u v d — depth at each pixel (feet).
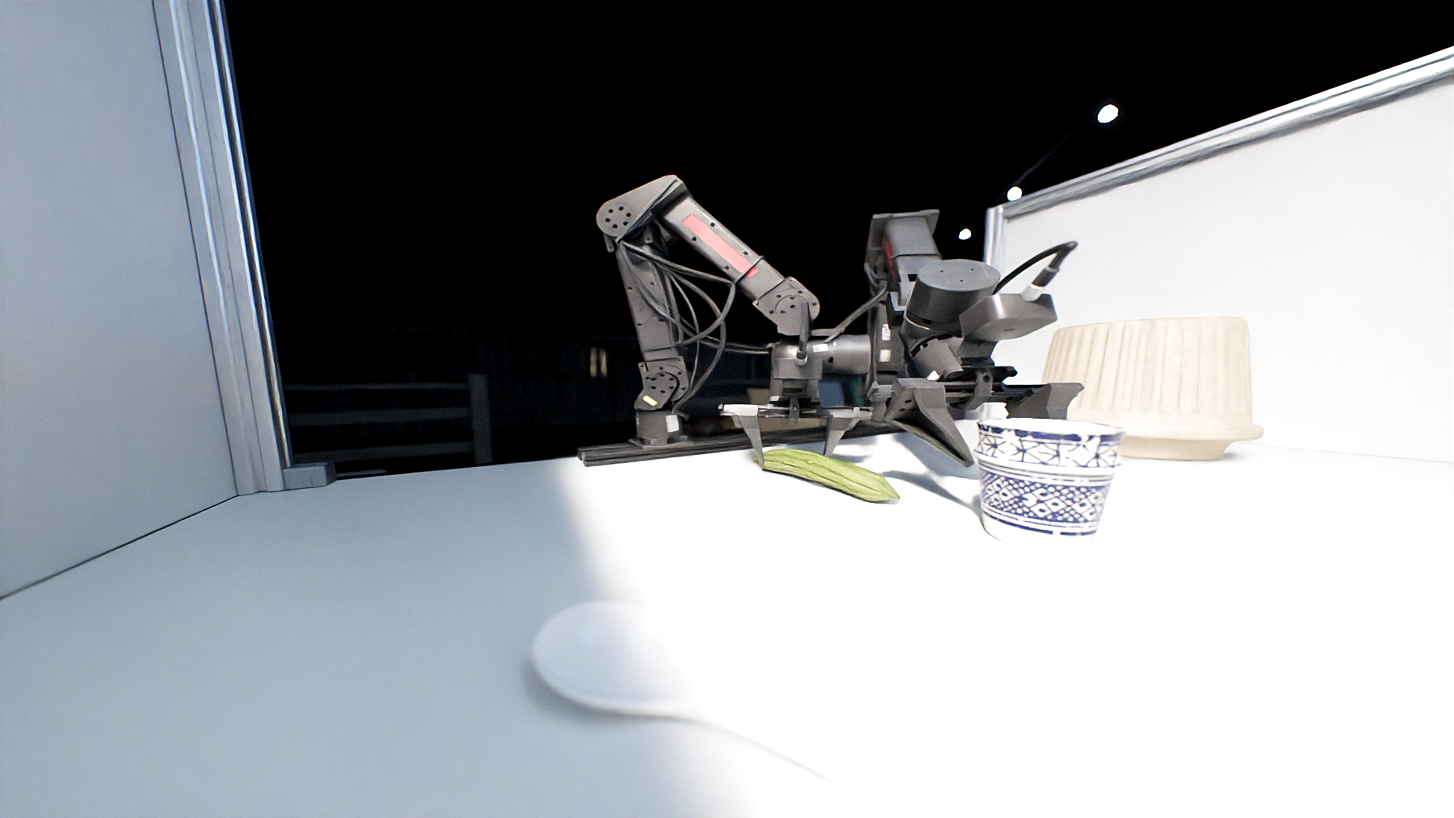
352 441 15.522
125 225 0.906
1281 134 1.871
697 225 1.548
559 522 0.970
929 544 0.839
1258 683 0.461
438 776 0.357
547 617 0.591
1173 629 0.559
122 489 0.854
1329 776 0.355
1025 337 2.860
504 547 0.831
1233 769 0.361
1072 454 0.738
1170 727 0.404
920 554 0.793
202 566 0.752
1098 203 2.461
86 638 0.546
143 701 0.440
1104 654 0.510
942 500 1.131
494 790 0.345
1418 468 1.491
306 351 14.834
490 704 0.435
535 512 1.041
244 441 1.188
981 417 3.045
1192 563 0.752
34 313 0.720
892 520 0.977
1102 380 1.707
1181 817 0.322
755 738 0.371
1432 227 1.581
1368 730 0.400
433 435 16.838
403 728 0.406
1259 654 0.509
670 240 1.775
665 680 0.455
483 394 8.094
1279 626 0.565
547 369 19.017
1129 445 1.680
